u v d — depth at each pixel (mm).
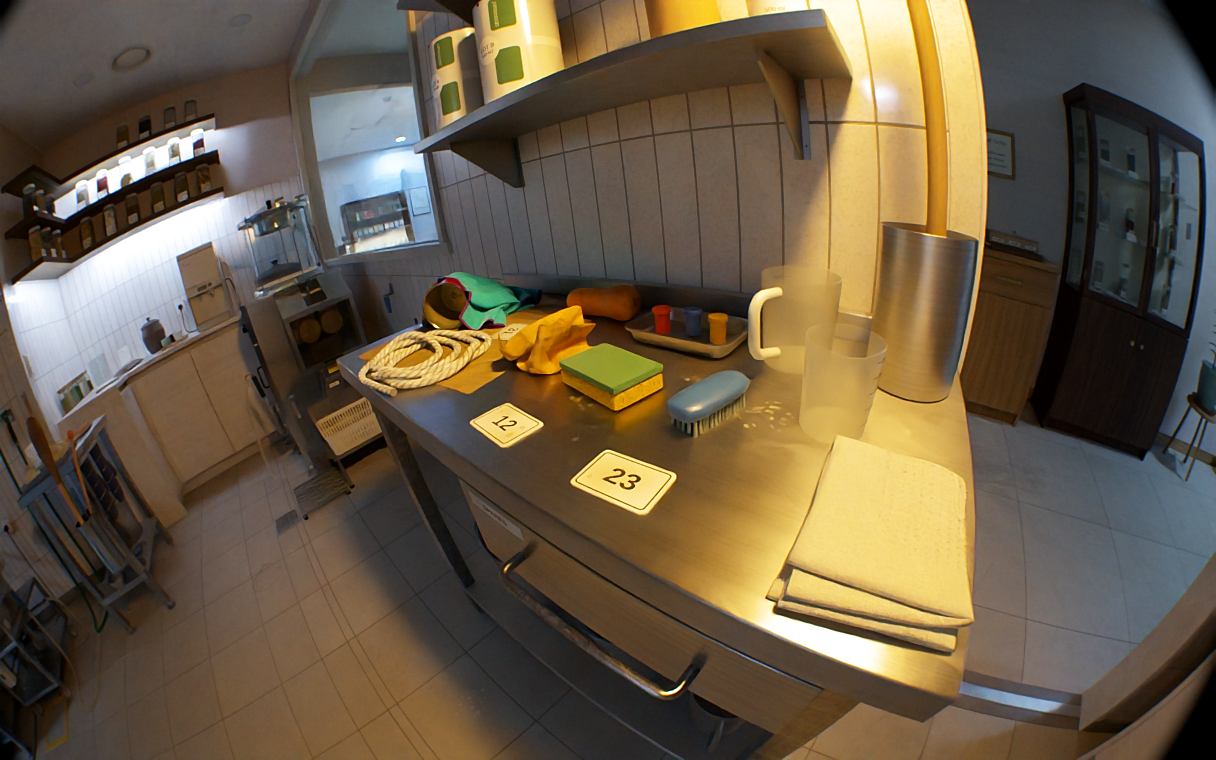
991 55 816
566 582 322
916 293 285
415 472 796
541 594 853
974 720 404
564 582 325
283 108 1890
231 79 1487
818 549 188
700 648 224
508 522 347
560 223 770
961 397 310
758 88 414
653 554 235
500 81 488
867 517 198
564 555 295
